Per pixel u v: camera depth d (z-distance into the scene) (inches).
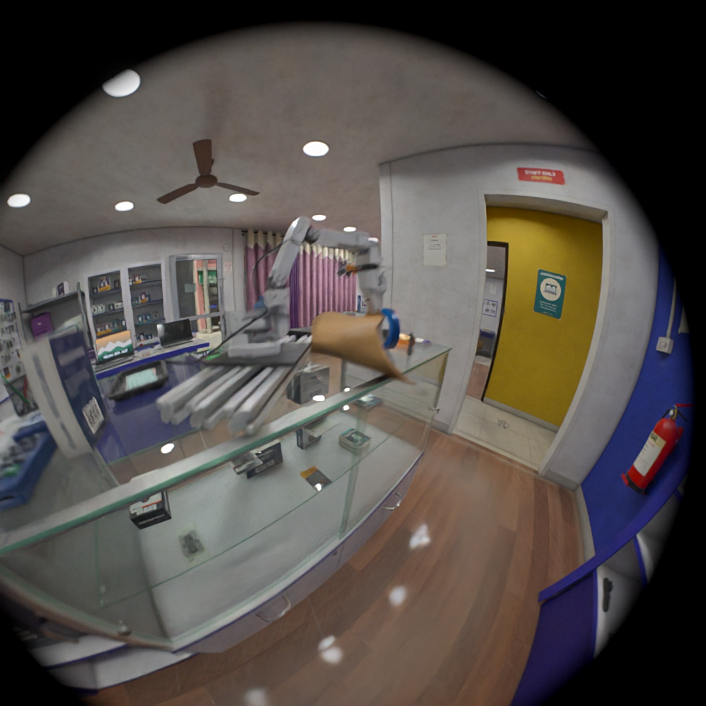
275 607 17.08
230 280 123.93
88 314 61.41
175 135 19.97
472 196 31.34
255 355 13.27
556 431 58.14
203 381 10.25
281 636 18.63
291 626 20.30
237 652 15.23
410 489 46.38
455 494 42.71
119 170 22.63
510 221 45.56
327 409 10.08
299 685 11.45
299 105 18.79
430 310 58.29
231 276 123.14
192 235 92.52
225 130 24.31
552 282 43.47
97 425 6.92
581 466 28.46
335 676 12.73
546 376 58.71
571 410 31.67
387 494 27.06
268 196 71.68
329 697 9.68
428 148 29.20
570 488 31.28
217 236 103.48
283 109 19.87
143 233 71.54
